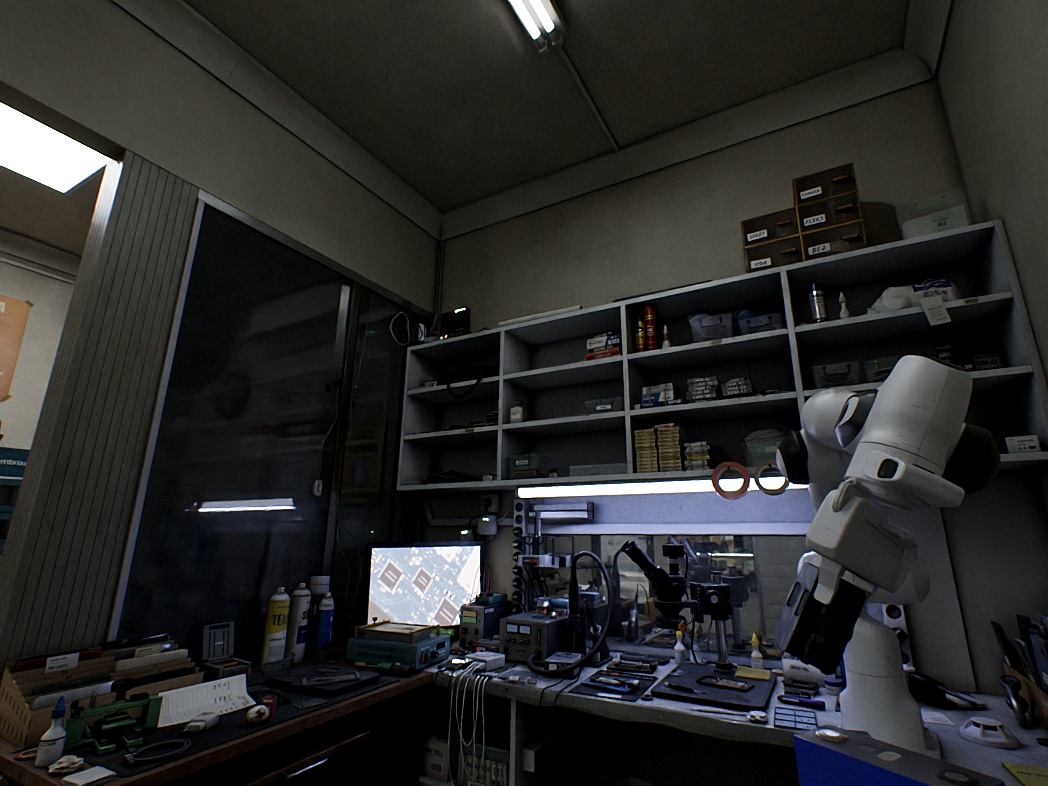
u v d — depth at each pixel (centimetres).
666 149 225.9
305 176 211.4
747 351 180.4
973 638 143.8
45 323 309.0
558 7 168.4
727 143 214.8
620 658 176.3
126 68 157.3
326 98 204.0
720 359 188.9
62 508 131.3
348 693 139.5
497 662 164.1
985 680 140.6
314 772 169.8
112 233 148.7
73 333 140.7
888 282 174.3
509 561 219.1
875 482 57.9
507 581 217.4
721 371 194.3
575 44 181.3
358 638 174.4
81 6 148.9
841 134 194.1
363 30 176.2
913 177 178.7
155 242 158.5
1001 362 150.3
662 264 217.4
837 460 101.1
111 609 137.5
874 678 106.0
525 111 210.4
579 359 225.2
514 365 223.4
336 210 223.8
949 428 57.3
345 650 182.1
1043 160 117.0
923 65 183.6
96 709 107.0
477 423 220.3
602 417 188.0
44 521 128.0
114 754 101.7
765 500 176.1
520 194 258.6
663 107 208.4
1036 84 115.3
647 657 176.9
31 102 137.8
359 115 212.4
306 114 208.8
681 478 171.1
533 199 257.8
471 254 272.8
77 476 134.8
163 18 166.6
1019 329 137.4
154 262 157.5
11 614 120.9
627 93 201.7
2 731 111.2
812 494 114.4
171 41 169.3
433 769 159.2
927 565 151.4
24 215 279.9
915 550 62.7
